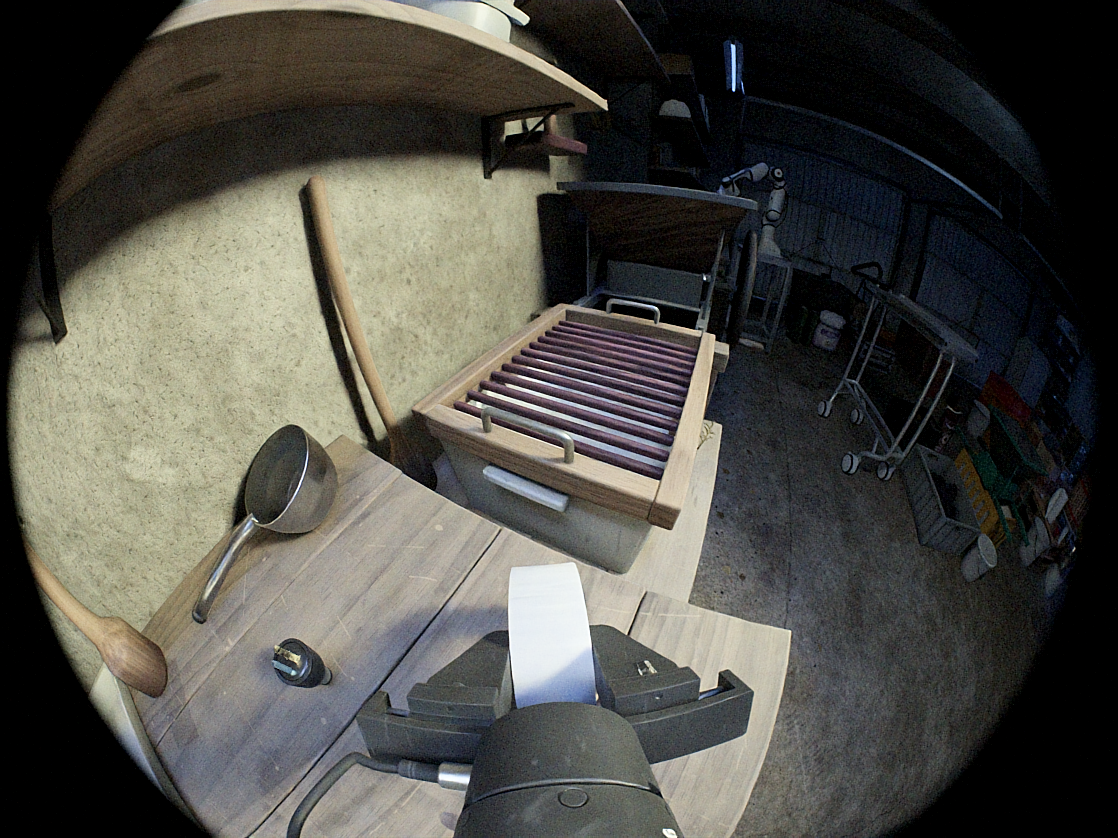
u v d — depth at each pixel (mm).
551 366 557
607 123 840
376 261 437
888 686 452
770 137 2518
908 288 2440
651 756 72
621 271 919
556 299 1032
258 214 245
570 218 955
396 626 237
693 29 1144
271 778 74
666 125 1474
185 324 204
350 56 147
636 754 57
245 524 244
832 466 1376
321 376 410
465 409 467
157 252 142
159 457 192
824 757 363
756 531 1138
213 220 194
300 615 225
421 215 481
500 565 297
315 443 307
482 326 736
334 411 445
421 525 331
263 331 308
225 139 155
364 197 373
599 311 722
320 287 367
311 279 350
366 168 353
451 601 263
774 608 865
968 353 593
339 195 336
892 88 725
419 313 555
